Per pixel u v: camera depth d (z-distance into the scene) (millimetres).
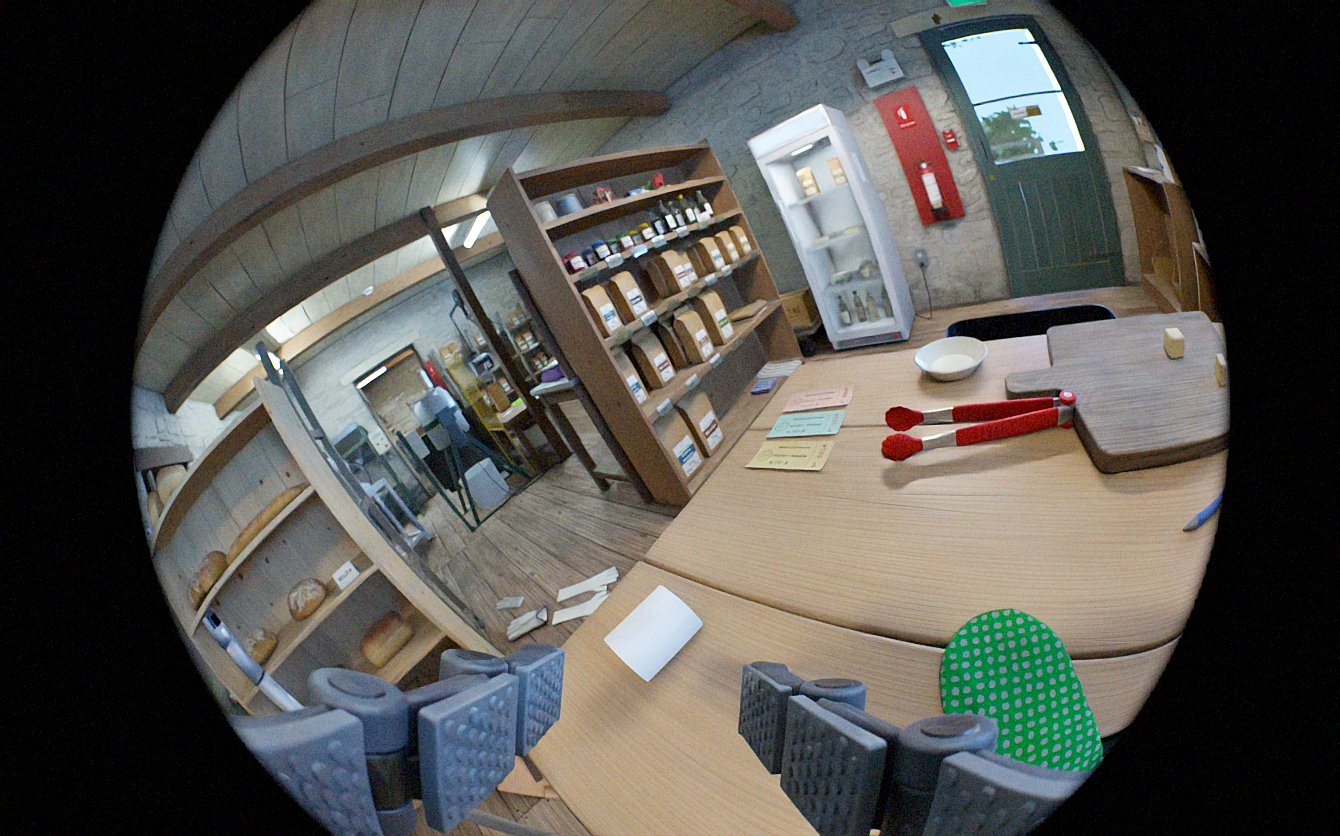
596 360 1675
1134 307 1161
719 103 2587
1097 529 136
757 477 387
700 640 242
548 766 178
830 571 244
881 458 317
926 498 251
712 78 2462
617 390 1712
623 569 1757
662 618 228
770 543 297
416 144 1477
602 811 140
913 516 245
